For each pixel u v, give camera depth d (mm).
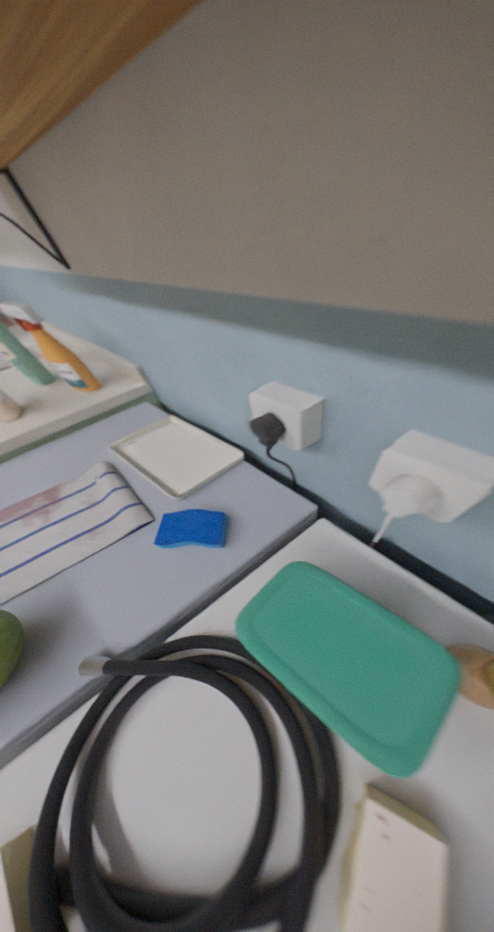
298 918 178
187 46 160
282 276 227
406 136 129
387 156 137
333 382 275
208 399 536
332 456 376
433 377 202
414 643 242
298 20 126
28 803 246
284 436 346
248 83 154
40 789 252
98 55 171
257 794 235
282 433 346
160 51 171
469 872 197
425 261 157
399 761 193
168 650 307
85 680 308
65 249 486
